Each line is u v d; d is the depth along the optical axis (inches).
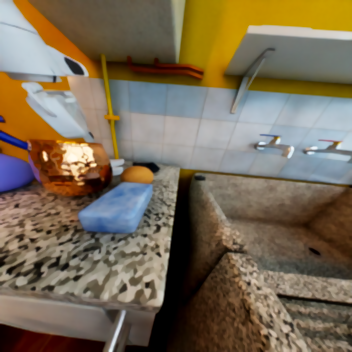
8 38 4.43
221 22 11.19
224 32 11.51
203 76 13.37
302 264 14.32
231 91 13.66
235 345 3.18
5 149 20.47
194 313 6.75
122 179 6.95
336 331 5.03
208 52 12.32
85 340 14.83
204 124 15.73
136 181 6.85
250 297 3.21
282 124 15.05
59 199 5.80
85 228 3.76
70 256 3.11
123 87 14.24
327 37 8.00
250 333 2.77
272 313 2.92
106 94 13.81
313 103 13.68
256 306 3.03
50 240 3.52
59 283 2.52
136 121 16.17
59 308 4.57
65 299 2.65
